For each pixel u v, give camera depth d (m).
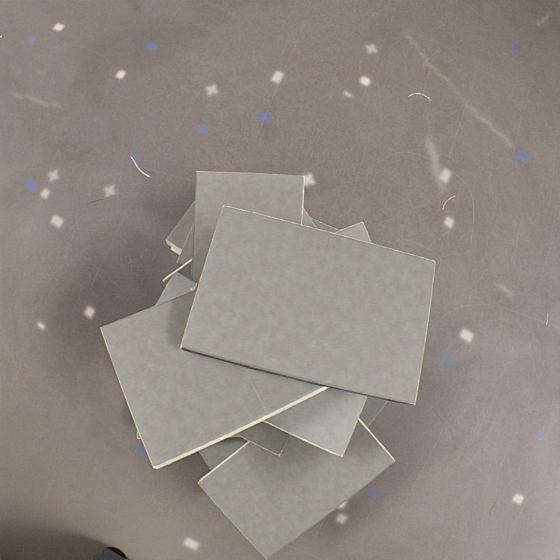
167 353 0.282
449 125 0.539
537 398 0.506
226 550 0.484
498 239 0.525
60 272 0.513
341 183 0.528
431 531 0.489
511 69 0.551
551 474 0.496
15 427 0.493
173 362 0.279
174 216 0.522
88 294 0.511
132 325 0.288
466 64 0.549
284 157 0.530
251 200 0.396
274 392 0.277
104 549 0.462
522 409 0.505
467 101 0.543
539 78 0.551
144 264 0.516
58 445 0.493
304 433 0.308
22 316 0.507
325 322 0.280
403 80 0.544
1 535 0.477
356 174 0.530
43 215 0.520
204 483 0.382
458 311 0.516
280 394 0.277
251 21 0.549
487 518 0.491
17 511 0.482
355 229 0.366
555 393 0.507
